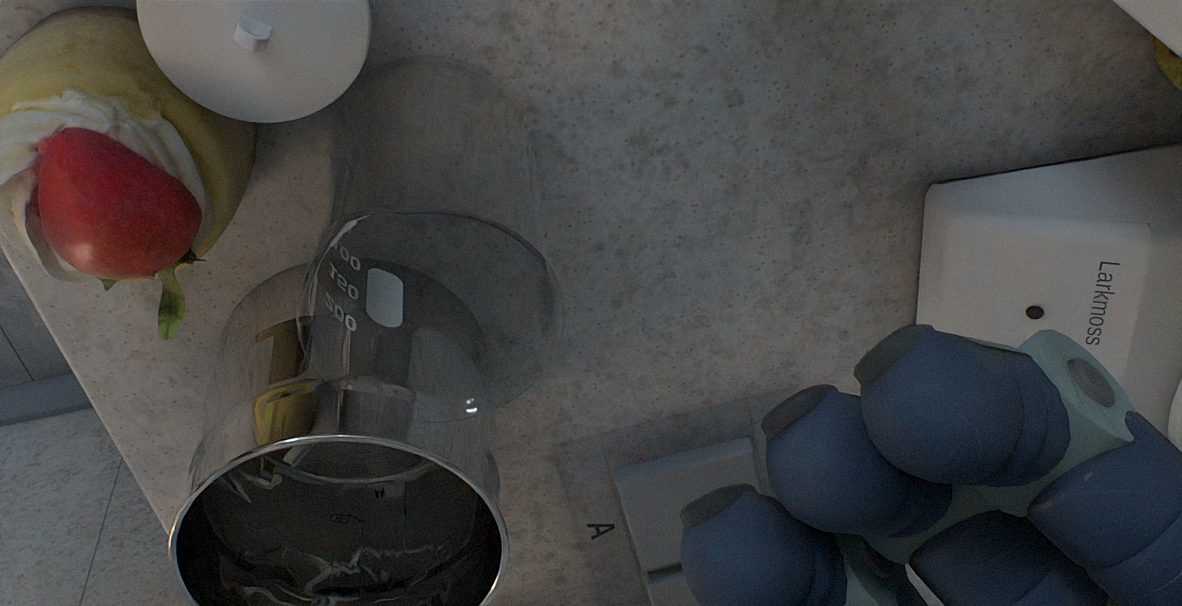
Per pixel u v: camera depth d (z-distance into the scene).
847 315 0.442
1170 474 0.094
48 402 1.503
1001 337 0.404
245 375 0.366
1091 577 0.100
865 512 0.099
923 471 0.089
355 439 0.330
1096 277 0.377
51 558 1.295
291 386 0.349
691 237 0.413
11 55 0.328
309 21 0.304
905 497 0.101
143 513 1.325
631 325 0.434
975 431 0.087
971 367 0.088
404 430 0.342
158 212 0.314
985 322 0.402
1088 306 0.385
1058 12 0.375
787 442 0.101
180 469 0.455
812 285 0.431
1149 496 0.094
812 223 0.415
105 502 1.351
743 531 0.104
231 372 0.375
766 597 0.104
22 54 0.324
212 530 0.390
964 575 0.107
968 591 0.107
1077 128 0.402
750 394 0.461
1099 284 0.377
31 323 1.492
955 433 0.087
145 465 0.452
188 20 0.301
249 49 0.296
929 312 0.420
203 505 0.388
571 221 0.404
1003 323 0.400
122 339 0.415
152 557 1.268
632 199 0.401
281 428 0.337
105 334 0.413
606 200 0.400
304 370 0.356
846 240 0.421
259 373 0.362
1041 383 0.093
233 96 0.316
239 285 0.406
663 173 0.396
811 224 0.415
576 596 0.525
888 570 0.114
